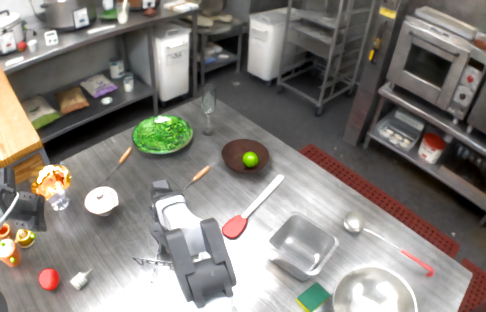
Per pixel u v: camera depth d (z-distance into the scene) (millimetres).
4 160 975
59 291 775
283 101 3218
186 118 1431
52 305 739
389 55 2252
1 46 1717
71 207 1005
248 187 1151
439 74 2410
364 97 2475
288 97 3285
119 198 1060
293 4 3470
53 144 2480
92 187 1083
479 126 1850
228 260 516
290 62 3425
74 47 1949
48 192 985
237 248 958
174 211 611
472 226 2138
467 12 2171
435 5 2357
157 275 863
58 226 940
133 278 846
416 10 1934
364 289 853
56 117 2248
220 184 1151
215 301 504
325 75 2761
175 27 2684
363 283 857
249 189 1144
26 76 2420
